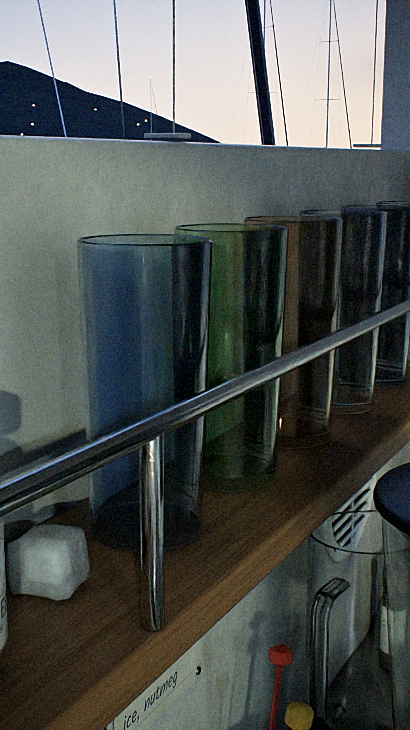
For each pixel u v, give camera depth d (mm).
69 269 518
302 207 812
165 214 605
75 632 394
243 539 492
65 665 368
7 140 463
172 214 613
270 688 858
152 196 589
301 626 917
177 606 418
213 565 460
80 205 522
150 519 385
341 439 669
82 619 406
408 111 1336
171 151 604
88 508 535
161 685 659
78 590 433
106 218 546
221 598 442
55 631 395
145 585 392
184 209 627
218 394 425
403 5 1313
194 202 638
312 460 622
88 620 405
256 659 821
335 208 886
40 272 496
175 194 614
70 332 525
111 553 474
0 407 477
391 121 1349
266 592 826
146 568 390
